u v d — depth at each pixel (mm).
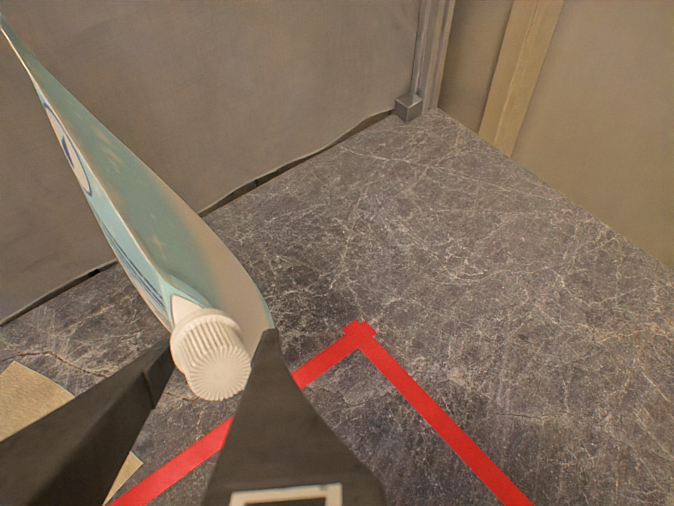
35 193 631
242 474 90
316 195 857
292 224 820
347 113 917
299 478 87
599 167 1326
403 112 953
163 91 653
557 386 656
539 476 592
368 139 939
